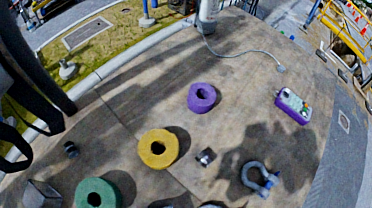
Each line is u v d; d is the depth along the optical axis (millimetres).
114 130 406
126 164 365
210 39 621
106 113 427
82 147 372
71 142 353
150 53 555
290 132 441
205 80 511
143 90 475
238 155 398
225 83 512
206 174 370
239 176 371
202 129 428
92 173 343
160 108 449
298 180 366
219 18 716
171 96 472
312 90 541
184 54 563
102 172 348
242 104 477
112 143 388
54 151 353
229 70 543
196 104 409
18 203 239
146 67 520
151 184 348
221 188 354
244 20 735
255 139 424
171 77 507
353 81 1959
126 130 409
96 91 462
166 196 337
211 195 345
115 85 476
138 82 488
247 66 562
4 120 872
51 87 302
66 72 1283
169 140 357
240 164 387
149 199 330
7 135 201
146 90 475
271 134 434
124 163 366
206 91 438
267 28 726
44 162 331
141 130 413
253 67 563
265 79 539
